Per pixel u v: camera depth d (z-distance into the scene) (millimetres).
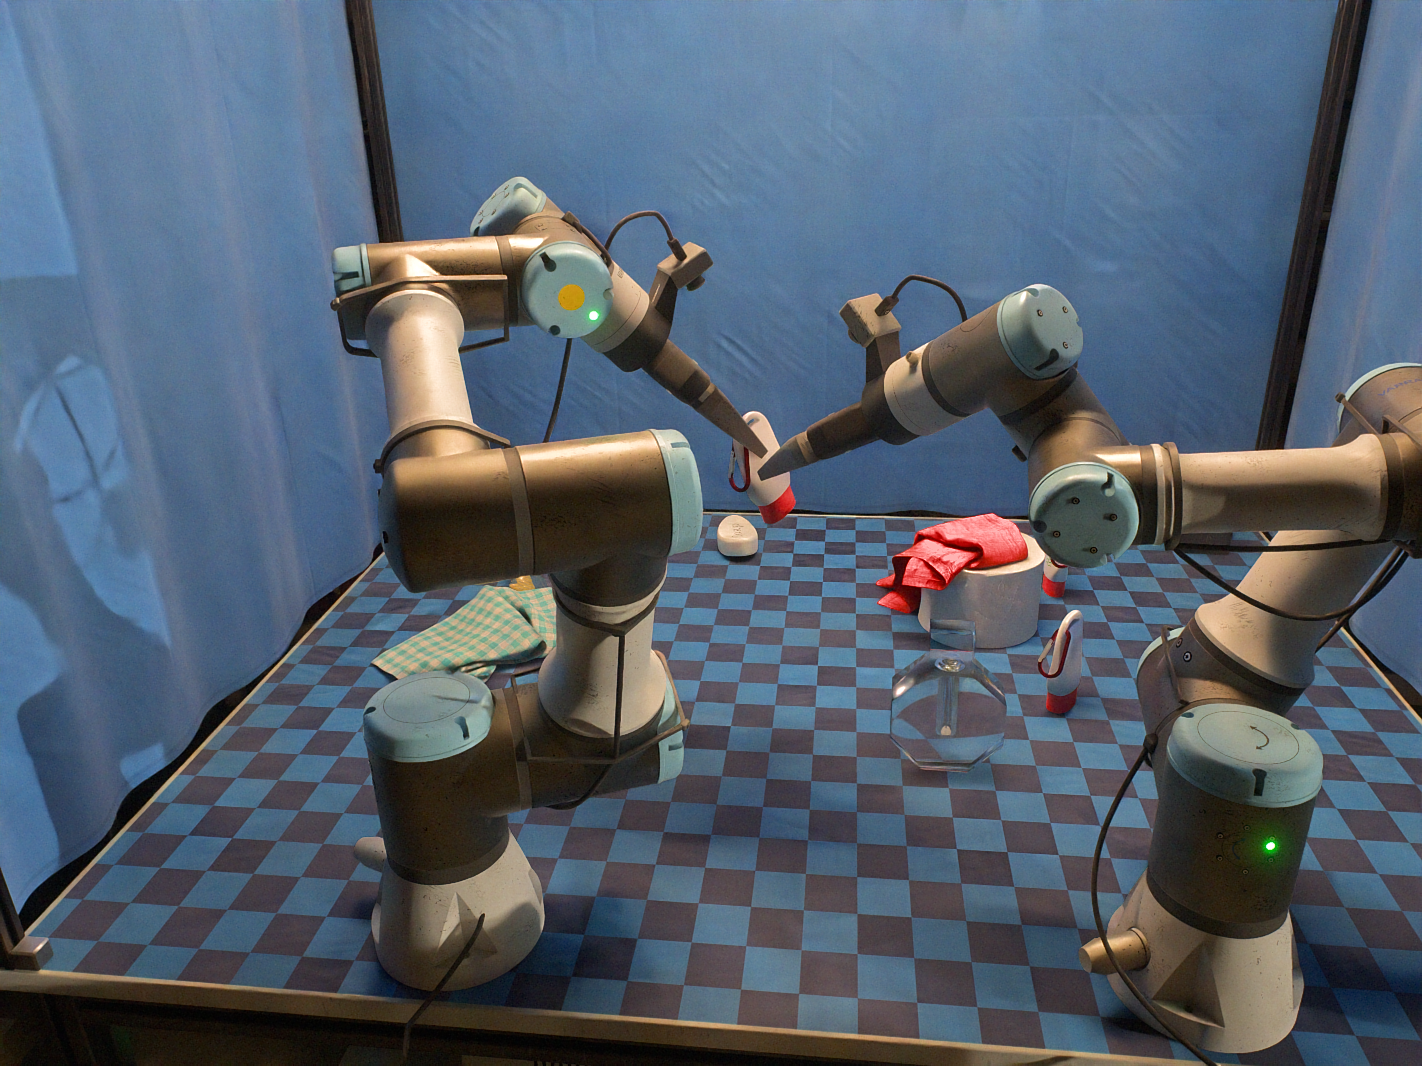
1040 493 655
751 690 1146
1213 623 781
